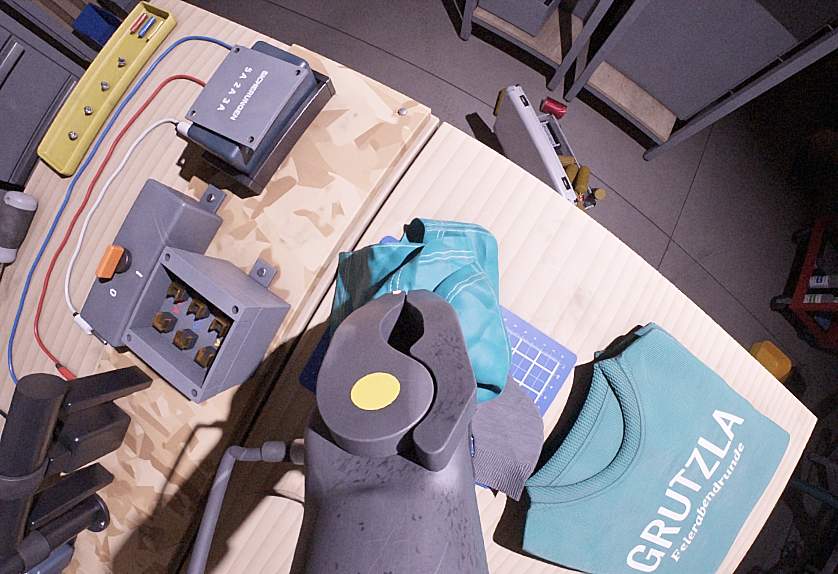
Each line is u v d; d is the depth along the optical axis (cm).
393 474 8.0
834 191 126.5
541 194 28.1
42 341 25.2
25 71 56.6
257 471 26.4
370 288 22.4
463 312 22.1
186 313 19.2
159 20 26.1
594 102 118.2
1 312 24.9
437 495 7.5
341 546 6.0
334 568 5.6
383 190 27.4
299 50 25.4
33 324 25.2
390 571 5.5
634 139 118.9
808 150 125.7
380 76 113.9
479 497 27.4
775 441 25.2
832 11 44.8
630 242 117.8
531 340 27.5
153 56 26.3
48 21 61.3
